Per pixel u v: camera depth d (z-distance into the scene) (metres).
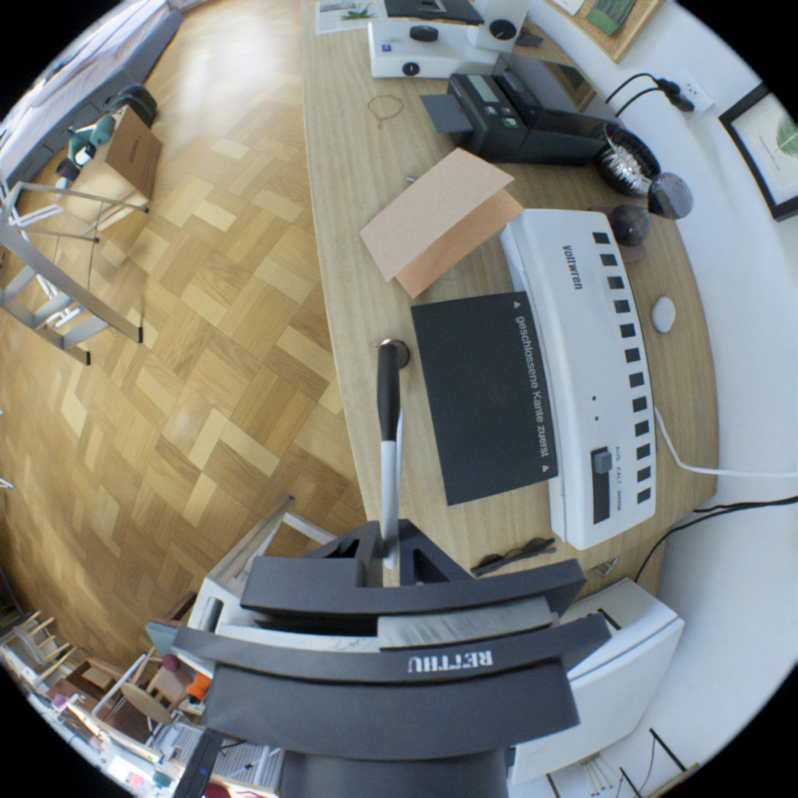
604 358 0.264
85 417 1.031
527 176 0.336
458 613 0.060
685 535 0.426
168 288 1.053
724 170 0.198
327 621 0.066
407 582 0.091
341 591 0.065
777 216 0.133
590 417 0.264
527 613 0.057
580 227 0.264
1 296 0.435
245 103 1.060
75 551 1.016
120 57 0.588
